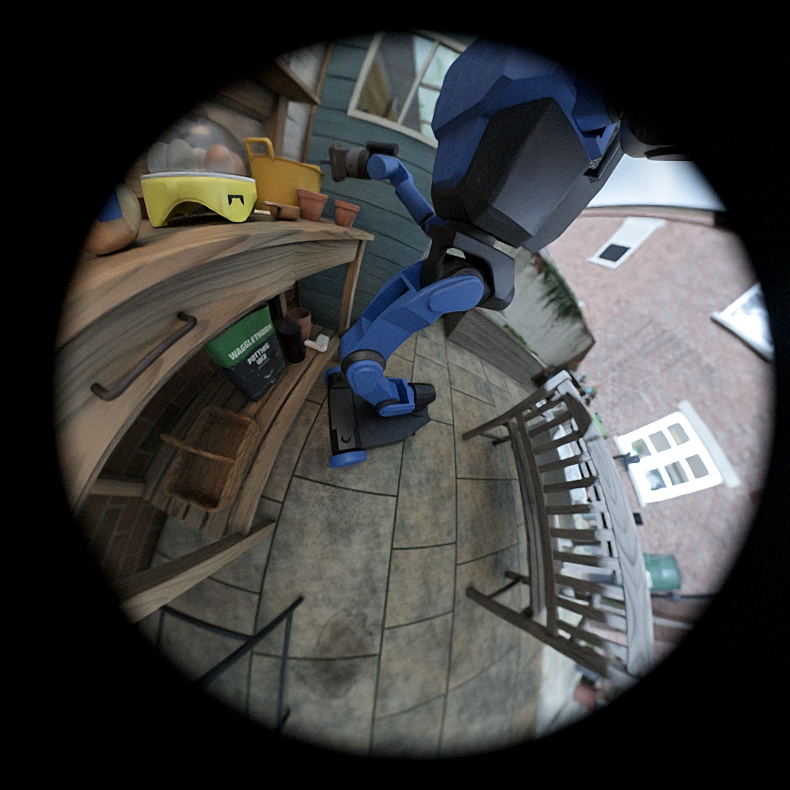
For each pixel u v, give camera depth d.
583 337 2.263
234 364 0.308
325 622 0.269
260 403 0.482
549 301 1.939
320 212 0.268
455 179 0.113
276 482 0.533
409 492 0.808
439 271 0.254
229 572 0.219
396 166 0.209
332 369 0.812
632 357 1.477
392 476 0.821
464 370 1.864
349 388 0.799
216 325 0.125
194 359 0.317
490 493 1.035
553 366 2.904
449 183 0.124
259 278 0.166
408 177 0.236
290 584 0.317
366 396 0.604
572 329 2.210
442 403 1.346
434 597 0.488
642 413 1.227
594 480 0.325
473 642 0.333
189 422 0.284
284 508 0.491
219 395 0.394
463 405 1.468
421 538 0.675
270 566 0.324
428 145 0.242
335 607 0.328
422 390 0.813
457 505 0.877
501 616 0.320
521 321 2.378
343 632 0.263
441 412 1.279
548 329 2.365
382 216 0.510
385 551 0.572
